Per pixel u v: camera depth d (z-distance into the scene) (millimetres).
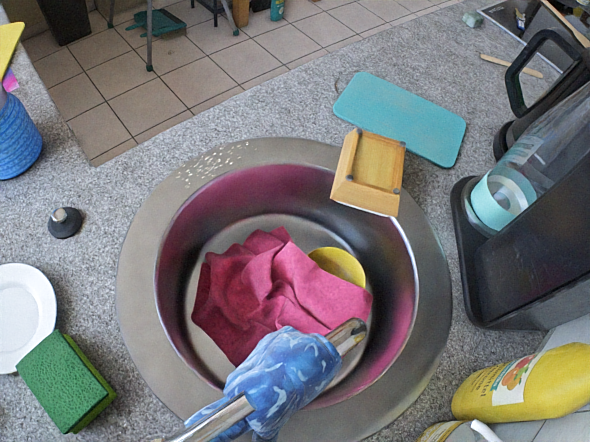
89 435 353
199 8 2174
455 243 520
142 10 2122
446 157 590
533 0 987
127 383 386
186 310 575
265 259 576
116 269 448
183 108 1738
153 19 2074
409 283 501
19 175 497
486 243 469
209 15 2142
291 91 633
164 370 396
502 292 413
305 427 383
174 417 375
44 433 345
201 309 559
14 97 453
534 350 452
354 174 503
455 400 402
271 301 572
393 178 507
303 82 648
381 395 407
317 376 269
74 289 429
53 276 433
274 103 615
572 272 306
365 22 2278
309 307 565
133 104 1722
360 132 531
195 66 1894
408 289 502
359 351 573
